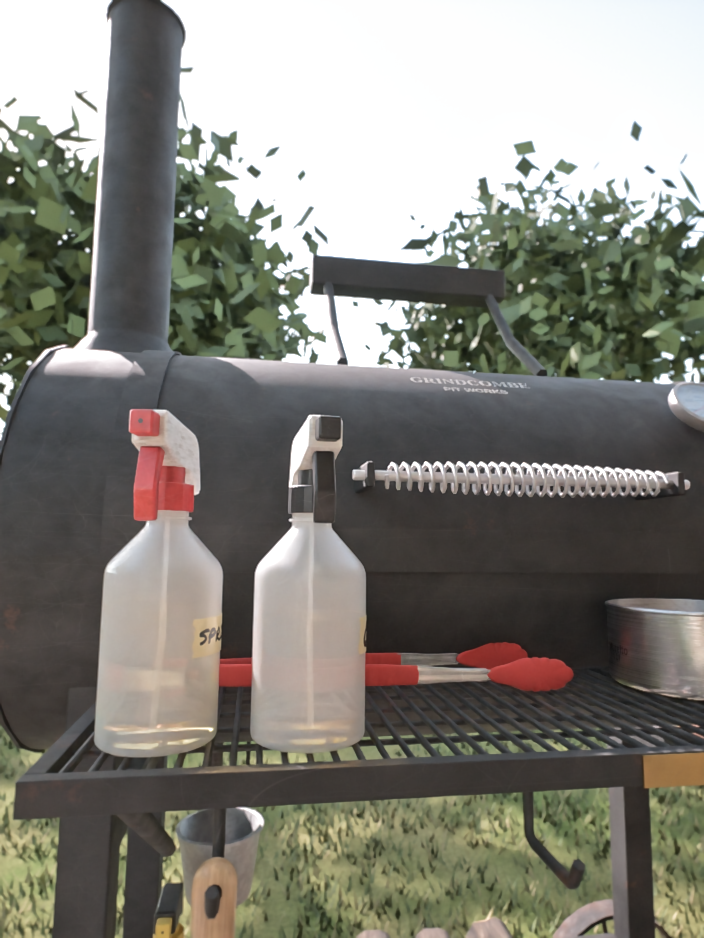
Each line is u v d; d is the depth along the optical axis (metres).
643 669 0.554
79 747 0.413
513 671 0.551
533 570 0.646
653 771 0.388
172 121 0.887
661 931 1.115
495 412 0.723
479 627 0.649
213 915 0.295
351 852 1.823
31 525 0.577
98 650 0.595
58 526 0.581
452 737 0.438
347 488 0.635
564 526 0.662
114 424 0.629
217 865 0.320
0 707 0.608
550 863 0.347
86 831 0.594
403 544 0.626
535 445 0.697
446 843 1.901
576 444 0.707
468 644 0.653
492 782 0.373
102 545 0.581
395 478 0.578
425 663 0.618
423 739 0.416
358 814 2.114
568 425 0.725
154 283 0.840
